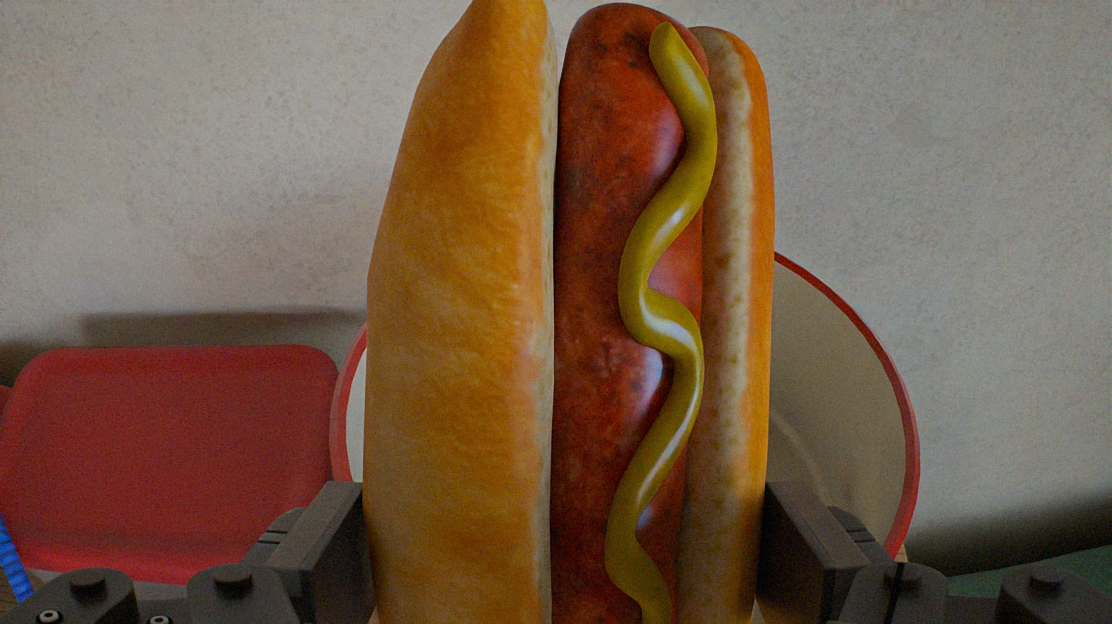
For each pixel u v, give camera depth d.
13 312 0.484
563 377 0.116
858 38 0.379
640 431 0.114
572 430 0.115
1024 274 0.497
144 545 0.362
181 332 0.504
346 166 0.423
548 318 0.110
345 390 0.289
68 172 0.410
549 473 0.110
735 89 0.124
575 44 0.119
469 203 0.108
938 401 0.588
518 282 0.106
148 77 0.374
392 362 0.114
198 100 0.387
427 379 0.109
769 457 0.369
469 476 0.106
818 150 0.427
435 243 0.110
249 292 0.482
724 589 0.118
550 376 0.110
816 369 0.358
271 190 0.430
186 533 0.373
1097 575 0.626
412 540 0.109
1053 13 0.363
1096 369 0.576
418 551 0.109
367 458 0.118
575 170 0.118
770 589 0.124
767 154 0.127
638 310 0.108
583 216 0.115
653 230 0.109
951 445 0.632
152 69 0.371
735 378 0.120
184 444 0.412
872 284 0.498
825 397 0.355
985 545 0.776
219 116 0.395
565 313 0.116
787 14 0.371
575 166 0.118
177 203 0.432
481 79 0.108
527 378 0.107
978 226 0.467
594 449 0.114
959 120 0.413
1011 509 0.725
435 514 0.107
